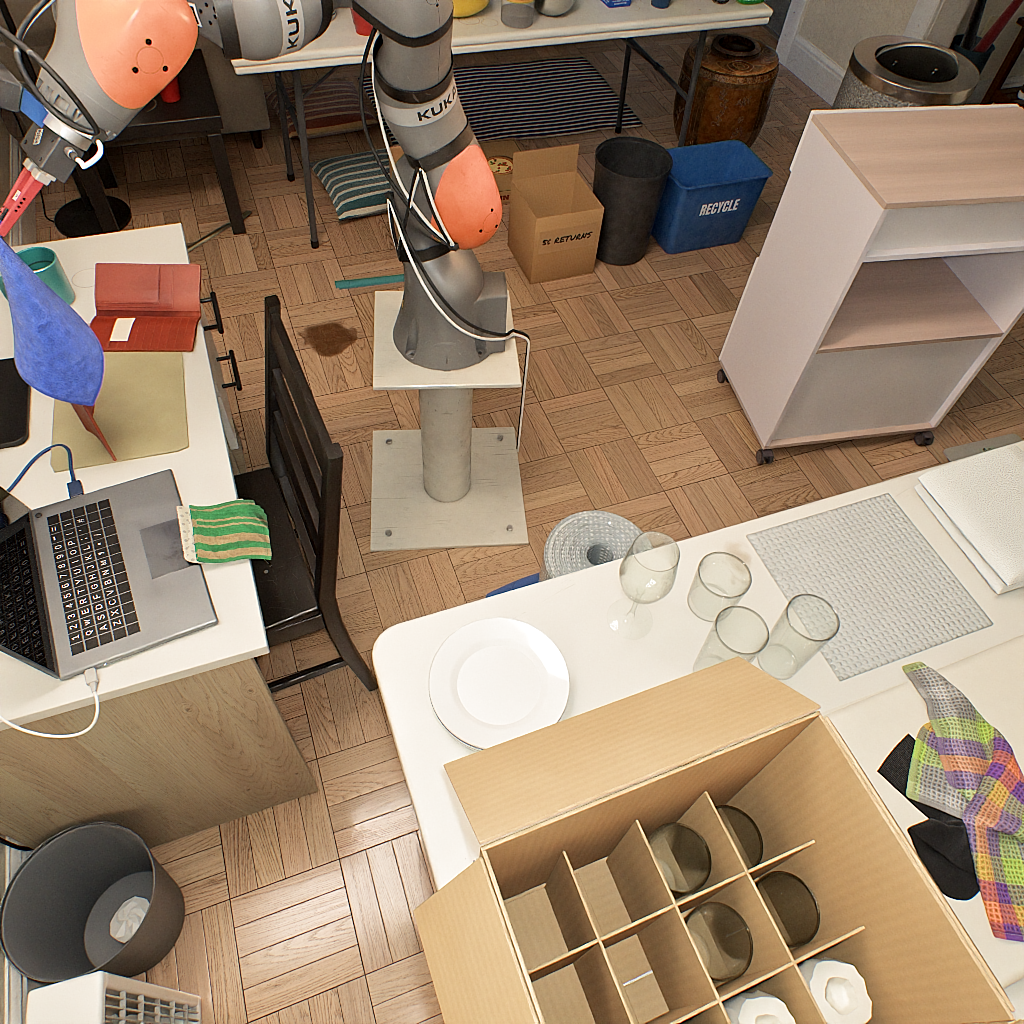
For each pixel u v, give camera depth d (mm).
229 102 3012
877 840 712
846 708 1094
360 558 2083
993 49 3387
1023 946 927
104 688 1066
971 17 3278
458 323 1645
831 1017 748
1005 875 966
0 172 2628
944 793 1022
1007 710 1110
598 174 2696
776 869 919
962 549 1292
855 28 3597
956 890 957
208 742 1324
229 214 2811
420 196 1409
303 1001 1483
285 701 1833
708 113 3106
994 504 1294
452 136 1314
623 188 2656
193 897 1575
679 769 708
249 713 1293
